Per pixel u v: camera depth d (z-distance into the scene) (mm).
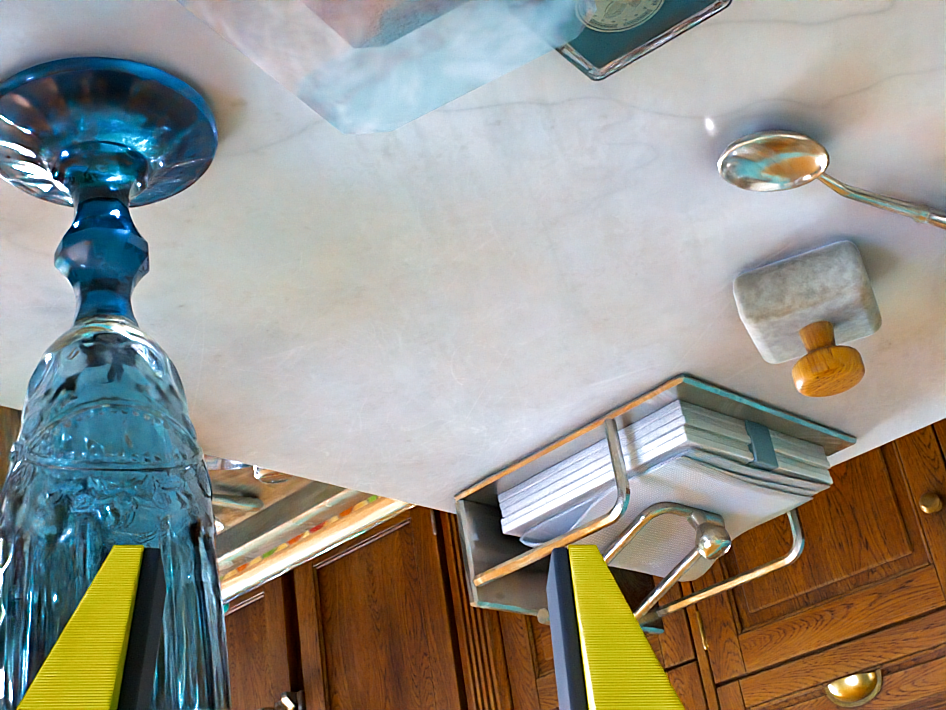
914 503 2026
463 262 509
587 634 153
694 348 602
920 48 435
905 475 2047
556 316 557
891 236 540
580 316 560
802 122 462
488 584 693
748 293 538
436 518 2719
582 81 424
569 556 164
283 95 408
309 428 615
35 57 378
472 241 497
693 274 543
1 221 443
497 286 528
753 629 2160
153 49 382
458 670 2576
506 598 698
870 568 2051
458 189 466
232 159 432
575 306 552
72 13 365
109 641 148
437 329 551
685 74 429
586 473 670
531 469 688
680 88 435
